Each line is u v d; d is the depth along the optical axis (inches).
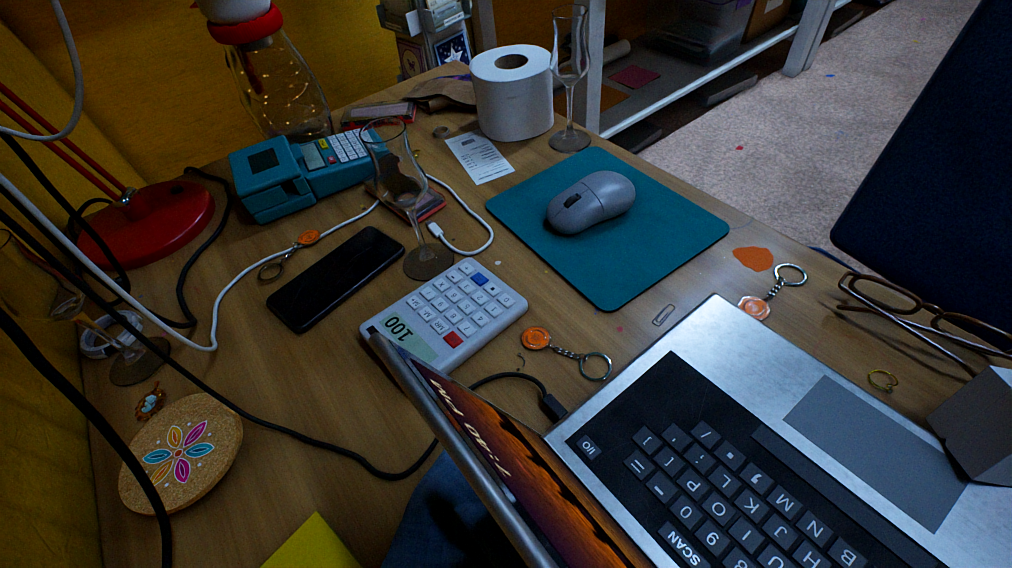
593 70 50.96
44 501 13.29
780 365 14.79
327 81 57.30
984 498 11.82
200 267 21.83
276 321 19.12
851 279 16.30
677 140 73.70
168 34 45.65
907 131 25.78
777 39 75.71
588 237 20.15
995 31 21.20
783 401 14.02
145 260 22.20
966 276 25.70
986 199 23.71
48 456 14.44
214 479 14.23
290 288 19.77
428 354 16.39
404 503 13.87
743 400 14.17
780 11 76.68
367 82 60.40
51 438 15.02
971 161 23.62
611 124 64.48
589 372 16.06
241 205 24.74
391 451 14.96
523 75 23.36
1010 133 21.95
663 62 74.62
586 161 23.76
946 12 92.09
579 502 9.09
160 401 17.04
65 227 25.49
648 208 20.95
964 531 11.41
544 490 7.18
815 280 17.57
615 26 81.18
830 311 16.62
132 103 47.07
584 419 14.32
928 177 25.53
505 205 22.16
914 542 11.37
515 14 67.79
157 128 49.56
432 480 13.53
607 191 19.89
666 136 74.73
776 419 13.69
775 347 15.22
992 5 21.12
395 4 45.87
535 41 72.73
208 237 23.25
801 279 17.67
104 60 43.94
